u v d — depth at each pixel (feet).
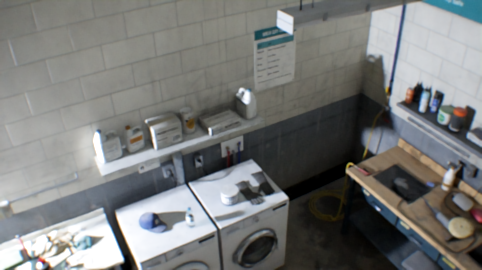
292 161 15.362
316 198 16.520
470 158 11.918
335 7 6.409
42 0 8.507
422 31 12.175
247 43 11.819
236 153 13.695
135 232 11.124
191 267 11.205
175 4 10.149
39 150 10.110
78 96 9.993
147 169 12.141
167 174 12.348
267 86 12.957
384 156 13.990
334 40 13.497
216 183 12.736
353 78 14.887
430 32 11.925
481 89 10.951
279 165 15.094
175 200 12.147
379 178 13.075
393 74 13.780
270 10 11.667
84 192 11.401
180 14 10.349
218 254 11.767
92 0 9.068
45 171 10.468
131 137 10.877
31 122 9.664
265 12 11.615
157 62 10.671
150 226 11.093
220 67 11.748
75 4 8.915
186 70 11.231
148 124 11.085
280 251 13.349
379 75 14.388
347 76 14.668
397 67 13.526
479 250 10.512
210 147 12.995
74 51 9.414
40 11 8.594
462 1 10.647
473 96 11.246
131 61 10.285
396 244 13.671
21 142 9.761
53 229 11.352
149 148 11.265
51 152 10.310
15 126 9.497
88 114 10.360
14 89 9.084
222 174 13.079
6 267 10.170
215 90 12.045
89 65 9.767
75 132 10.405
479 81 10.936
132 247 10.691
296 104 14.023
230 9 11.005
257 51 12.111
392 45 13.429
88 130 10.572
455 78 11.619
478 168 11.751
